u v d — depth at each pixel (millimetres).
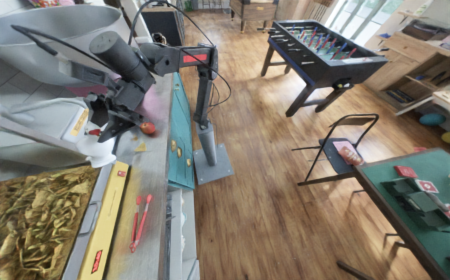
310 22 1842
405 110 1913
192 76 2477
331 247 1085
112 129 254
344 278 982
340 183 1391
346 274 995
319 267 1013
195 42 3377
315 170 1467
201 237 1099
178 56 326
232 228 1141
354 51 1380
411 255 1069
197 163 1464
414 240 564
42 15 563
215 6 5341
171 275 647
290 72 2655
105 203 397
